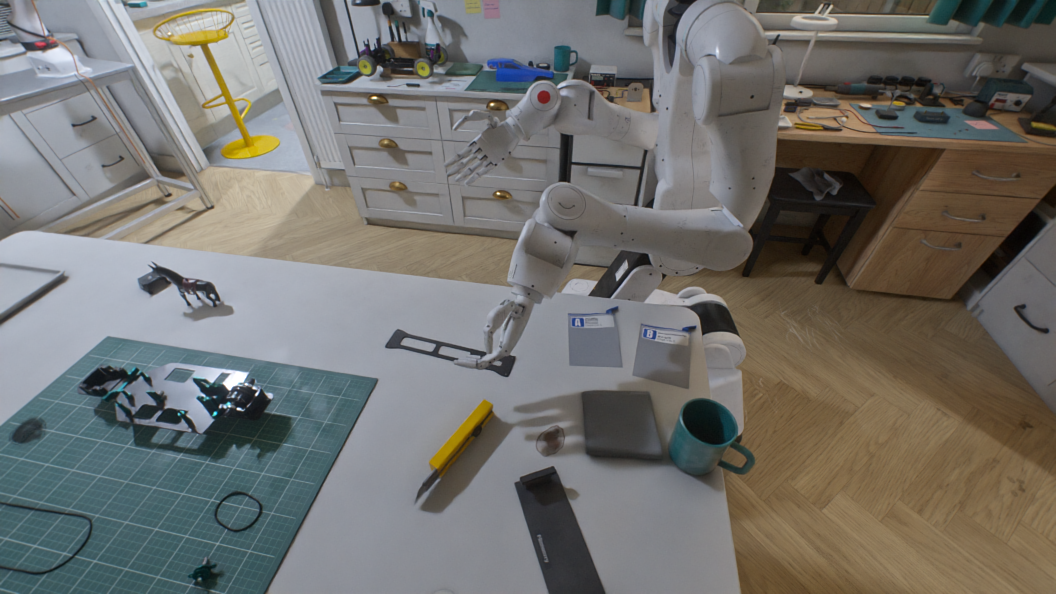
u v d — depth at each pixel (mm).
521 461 674
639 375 791
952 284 1877
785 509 1314
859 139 1544
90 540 598
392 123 2026
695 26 663
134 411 710
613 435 692
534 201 2156
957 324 1858
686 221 739
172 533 603
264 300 957
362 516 618
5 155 2244
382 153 2145
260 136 3453
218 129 3427
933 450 1444
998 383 1634
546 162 2011
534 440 700
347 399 760
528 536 595
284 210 2637
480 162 972
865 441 1472
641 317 900
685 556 574
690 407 650
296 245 2366
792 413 1555
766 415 1551
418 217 2364
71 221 2369
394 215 2386
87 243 1131
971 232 1710
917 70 1857
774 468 1408
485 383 784
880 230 1827
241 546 589
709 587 548
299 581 560
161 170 3052
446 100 1895
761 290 2037
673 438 650
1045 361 1554
